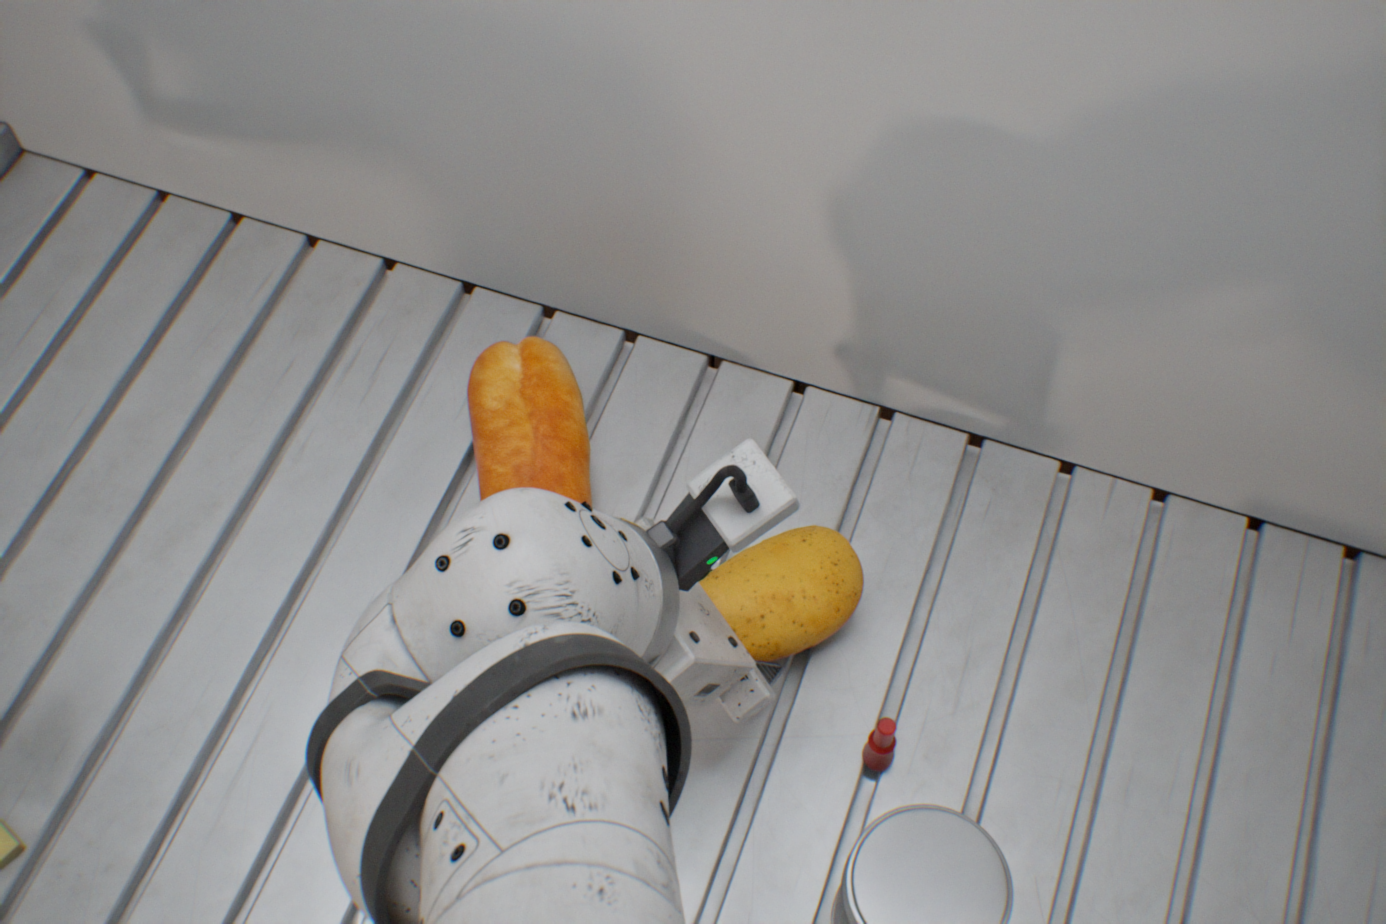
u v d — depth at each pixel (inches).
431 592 22.98
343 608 33.87
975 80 27.12
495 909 16.37
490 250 37.02
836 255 32.54
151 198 40.03
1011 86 26.94
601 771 18.40
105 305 38.18
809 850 31.08
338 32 32.21
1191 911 30.46
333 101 34.27
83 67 36.64
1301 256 27.87
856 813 31.96
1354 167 25.77
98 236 39.32
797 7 27.16
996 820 31.41
